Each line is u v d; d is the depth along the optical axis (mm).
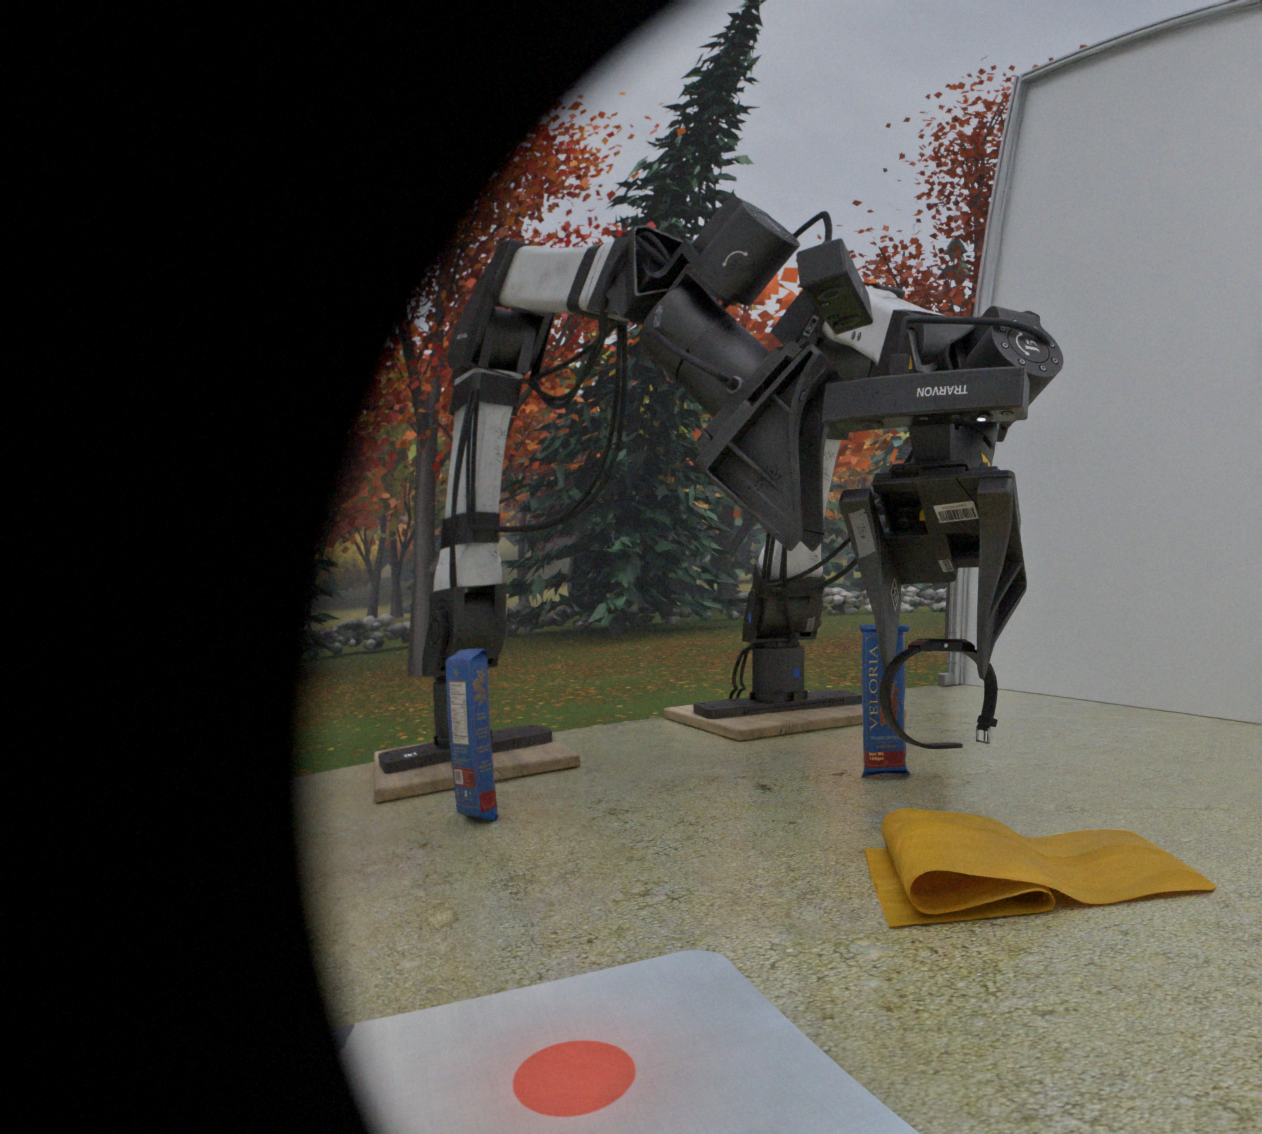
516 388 479
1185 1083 246
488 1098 157
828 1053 237
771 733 744
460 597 466
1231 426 955
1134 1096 237
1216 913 392
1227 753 795
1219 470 971
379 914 236
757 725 738
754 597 782
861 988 284
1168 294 972
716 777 573
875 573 491
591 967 256
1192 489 993
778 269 422
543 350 498
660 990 249
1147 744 818
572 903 308
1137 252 986
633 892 335
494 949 245
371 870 277
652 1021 228
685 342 404
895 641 529
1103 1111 227
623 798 490
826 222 415
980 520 482
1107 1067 252
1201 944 355
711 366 379
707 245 394
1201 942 357
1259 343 920
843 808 521
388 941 218
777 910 344
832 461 757
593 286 394
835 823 486
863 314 483
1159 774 686
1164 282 972
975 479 473
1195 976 323
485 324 411
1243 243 908
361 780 428
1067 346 1063
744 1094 202
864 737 601
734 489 430
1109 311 1021
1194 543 1002
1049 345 512
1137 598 1054
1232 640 993
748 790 544
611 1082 188
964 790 593
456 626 466
